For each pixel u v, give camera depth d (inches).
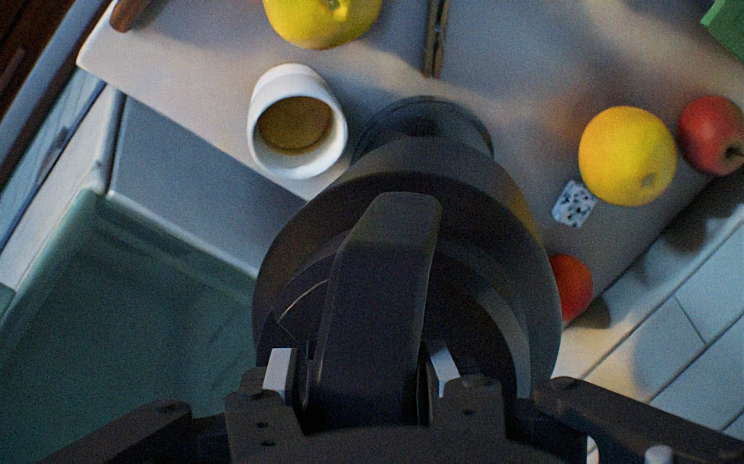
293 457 3.15
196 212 26.75
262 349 11.62
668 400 24.42
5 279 29.78
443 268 10.69
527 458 3.18
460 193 12.78
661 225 27.58
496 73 23.51
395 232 9.04
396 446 3.12
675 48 23.79
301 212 13.33
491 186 14.12
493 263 12.14
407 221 9.67
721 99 23.78
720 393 22.91
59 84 44.55
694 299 25.44
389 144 18.66
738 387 22.46
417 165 13.76
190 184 27.87
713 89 24.79
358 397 7.41
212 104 22.80
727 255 25.09
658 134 22.75
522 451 3.25
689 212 27.33
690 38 23.66
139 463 5.87
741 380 22.49
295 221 13.31
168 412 6.50
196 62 22.03
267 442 5.33
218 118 23.06
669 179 23.24
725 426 22.29
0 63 55.42
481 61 23.23
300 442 3.30
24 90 46.11
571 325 29.61
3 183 47.38
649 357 25.90
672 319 25.84
